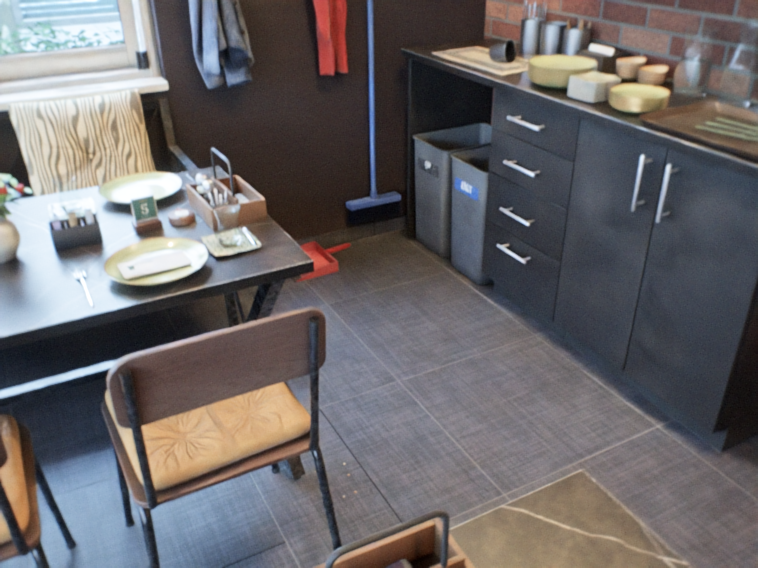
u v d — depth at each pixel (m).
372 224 3.450
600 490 0.996
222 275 1.573
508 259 2.733
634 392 2.376
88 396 2.388
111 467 2.089
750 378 2.000
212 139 2.892
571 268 2.416
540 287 2.595
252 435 1.475
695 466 2.068
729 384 1.959
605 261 2.261
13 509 1.199
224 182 1.951
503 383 2.427
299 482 2.028
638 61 2.466
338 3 2.836
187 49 2.694
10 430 1.501
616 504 0.973
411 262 3.231
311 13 2.863
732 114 2.069
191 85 2.759
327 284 3.057
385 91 3.177
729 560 1.776
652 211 2.040
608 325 2.320
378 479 2.035
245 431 1.483
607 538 0.922
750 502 1.944
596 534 0.928
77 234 1.691
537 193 2.482
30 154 2.411
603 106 2.180
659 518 1.898
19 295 1.503
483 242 2.926
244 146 2.971
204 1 2.510
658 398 2.294
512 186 2.600
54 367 2.537
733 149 1.756
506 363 2.530
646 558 0.894
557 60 2.486
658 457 2.102
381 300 2.932
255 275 1.576
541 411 2.294
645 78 2.330
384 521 1.898
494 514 0.960
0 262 1.634
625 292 2.215
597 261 2.294
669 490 1.986
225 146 2.932
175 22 2.633
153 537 1.405
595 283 2.327
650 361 2.190
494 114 2.593
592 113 2.130
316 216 3.287
